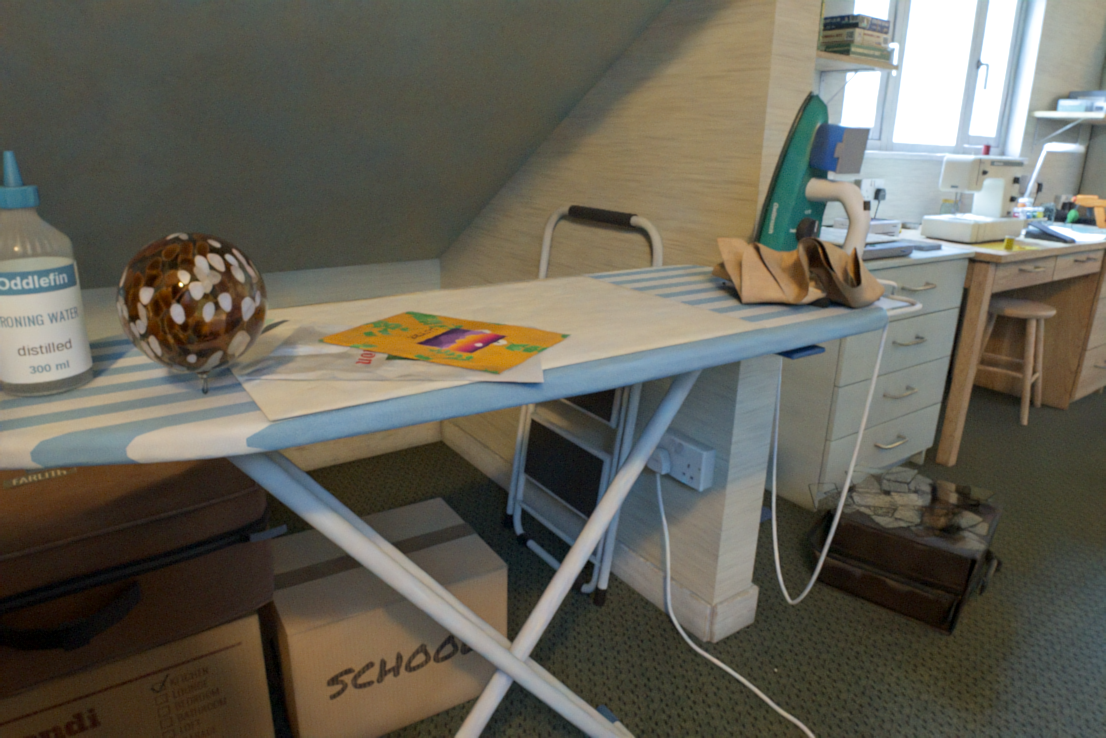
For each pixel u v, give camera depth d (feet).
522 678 2.702
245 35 3.656
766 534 6.449
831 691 4.570
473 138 5.417
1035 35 10.472
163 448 1.480
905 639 5.067
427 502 5.022
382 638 3.965
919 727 4.270
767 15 3.867
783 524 6.625
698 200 4.507
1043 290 9.702
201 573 3.142
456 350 2.047
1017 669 4.755
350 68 4.181
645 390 5.213
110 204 4.793
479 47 4.348
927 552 5.100
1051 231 8.204
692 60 4.365
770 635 5.106
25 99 3.588
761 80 3.971
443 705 4.341
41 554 2.723
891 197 9.206
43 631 2.628
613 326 2.382
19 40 3.209
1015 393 10.218
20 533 2.769
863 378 6.606
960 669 4.762
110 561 2.884
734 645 4.999
